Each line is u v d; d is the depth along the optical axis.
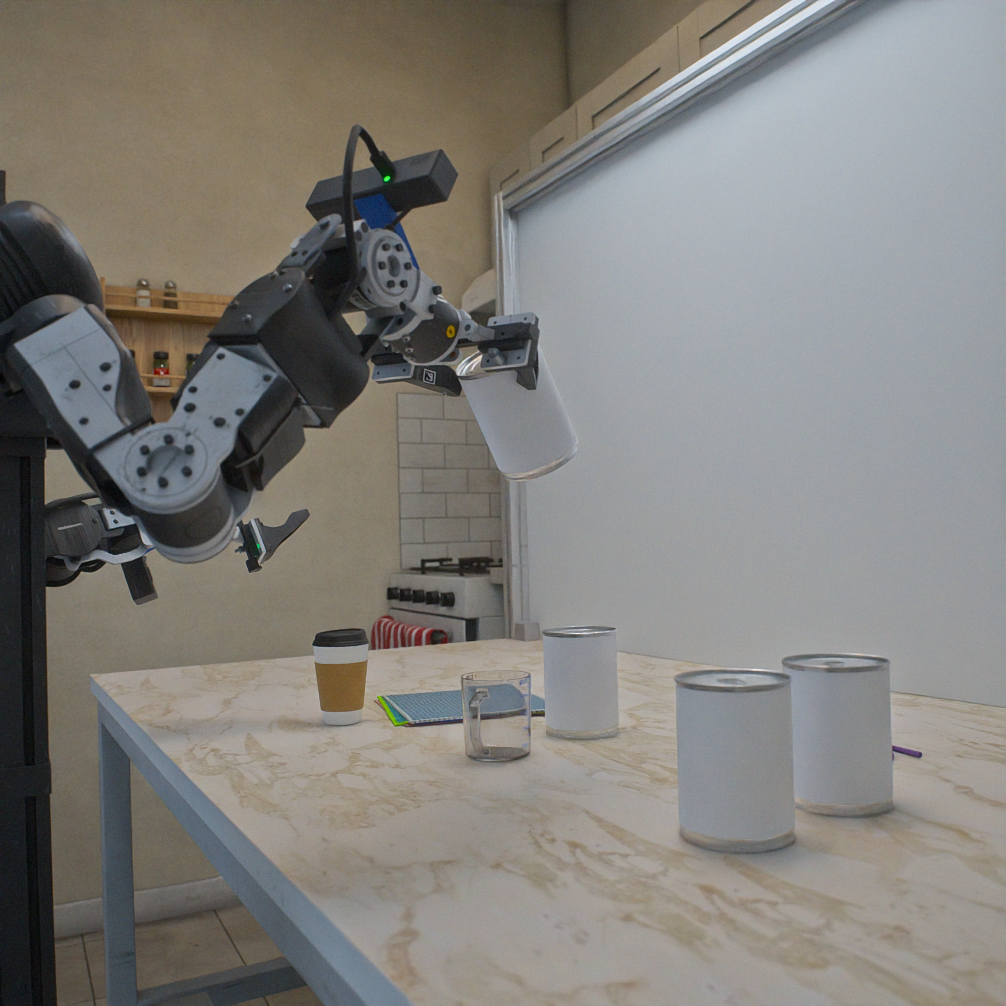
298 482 2.672
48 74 2.403
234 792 0.801
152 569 2.473
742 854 0.612
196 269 2.564
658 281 1.599
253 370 0.591
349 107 2.798
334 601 2.705
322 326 0.629
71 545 0.944
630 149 1.663
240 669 1.596
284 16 2.714
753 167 1.403
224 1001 1.601
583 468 1.796
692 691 0.634
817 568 1.303
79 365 0.590
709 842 0.624
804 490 1.323
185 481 0.547
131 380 0.599
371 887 0.573
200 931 2.348
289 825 0.704
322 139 2.753
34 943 0.757
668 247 1.575
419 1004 0.424
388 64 2.865
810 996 0.419
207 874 2.499
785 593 1.355
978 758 0.837
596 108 2.430
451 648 1.827
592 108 2.446
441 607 2.420
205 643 2.529
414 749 0.953
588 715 0.977
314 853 0.638
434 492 2.867
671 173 1.567
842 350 1.263
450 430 2.902
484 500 2.946
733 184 1.440
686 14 2.614
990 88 1.069
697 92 1.486
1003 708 1.059
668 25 2.687
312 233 0.660
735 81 1.433
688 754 0.637
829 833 0.647
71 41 2.433
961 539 1.111
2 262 0.612
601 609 1.748
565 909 0.530
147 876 2.427
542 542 1.924
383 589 2.778
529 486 1.967
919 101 1.153
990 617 1.078
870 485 1.225
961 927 0.484
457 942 0.490
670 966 0.455
